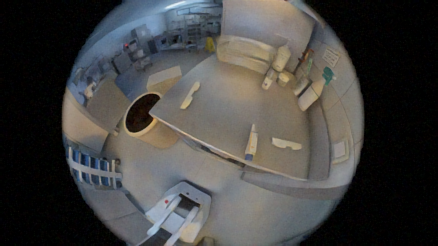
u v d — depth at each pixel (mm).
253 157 225
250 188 853
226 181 911
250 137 238
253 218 617
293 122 281
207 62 468
